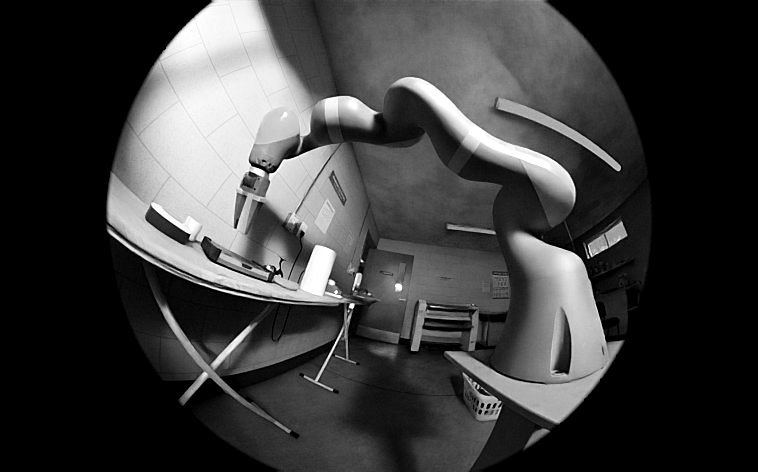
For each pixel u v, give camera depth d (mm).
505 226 270
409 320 2648
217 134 325
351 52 737
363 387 802
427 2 297
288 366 726
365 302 1115
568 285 96
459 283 2908
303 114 788
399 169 1799
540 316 110
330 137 334
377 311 2709
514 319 155
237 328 431
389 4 356
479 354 203
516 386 60
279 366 637
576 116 422
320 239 1258
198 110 203
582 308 61
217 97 254
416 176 1831
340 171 1456
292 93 635
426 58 701
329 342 1467
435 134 285
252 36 209
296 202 917
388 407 559
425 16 403
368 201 2532
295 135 351
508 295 2466
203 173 312
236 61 235
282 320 778
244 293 208
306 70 648
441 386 859
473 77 712
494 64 549
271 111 284
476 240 2866
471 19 318
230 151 411
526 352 93
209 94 214
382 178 2004
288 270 878
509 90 663
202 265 134
